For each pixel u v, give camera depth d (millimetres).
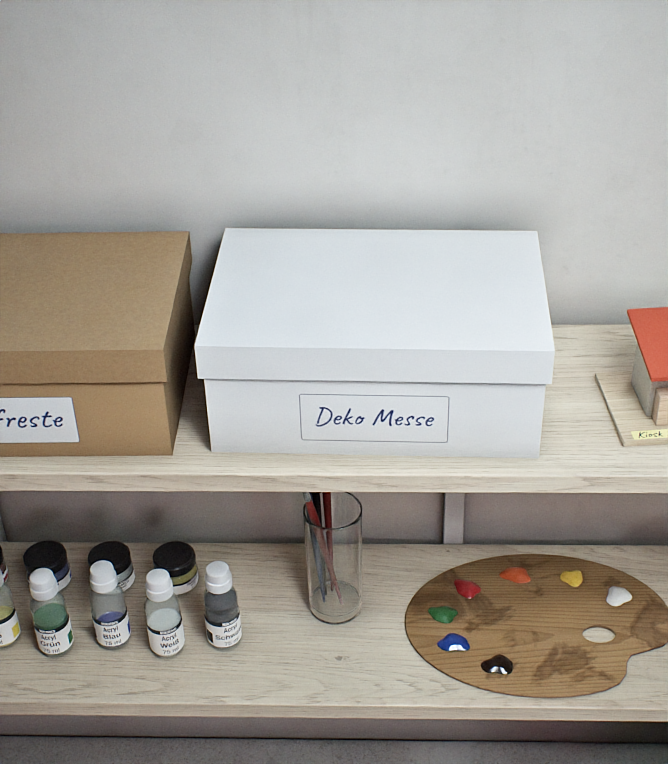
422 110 1201
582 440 1162
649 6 1135
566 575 1454
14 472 1143
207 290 1329
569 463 1136
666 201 1250
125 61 1181
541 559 1482
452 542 1513
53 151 1239
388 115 1205
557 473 1125
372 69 1178
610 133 1209
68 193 1266
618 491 1132
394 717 1327
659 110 1193
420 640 1384
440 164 1234
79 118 1217
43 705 1333
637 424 1170
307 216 1273
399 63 1174
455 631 1393
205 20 1155
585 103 1191
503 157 1227
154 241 1236
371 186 1250
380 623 1411
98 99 1205
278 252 1213
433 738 1754
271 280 1171
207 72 1185
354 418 1128
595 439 1163
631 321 1174
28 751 1751
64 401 1123
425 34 1156
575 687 1325
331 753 1737
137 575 1481
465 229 1276
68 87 1198
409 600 1438
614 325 1317
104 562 1343
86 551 1516
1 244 1238
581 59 1166
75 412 1130
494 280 1162
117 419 1134
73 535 1546
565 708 1310
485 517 1507
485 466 1135
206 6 1147
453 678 1342
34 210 1278
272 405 1125
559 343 1292
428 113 1202
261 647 1386
